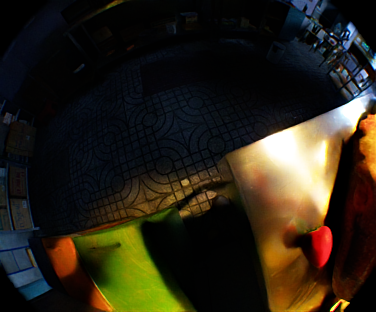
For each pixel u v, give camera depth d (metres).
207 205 0.824
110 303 0.210
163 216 0.462
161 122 0.959
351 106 0.073
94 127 1.007
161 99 1.004
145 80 1.059
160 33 0.998
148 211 0.838
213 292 0.338
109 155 0.938
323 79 1.013
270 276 0.053
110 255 0.255
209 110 0.955
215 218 0.803
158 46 1.199
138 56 1.180
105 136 0.975
